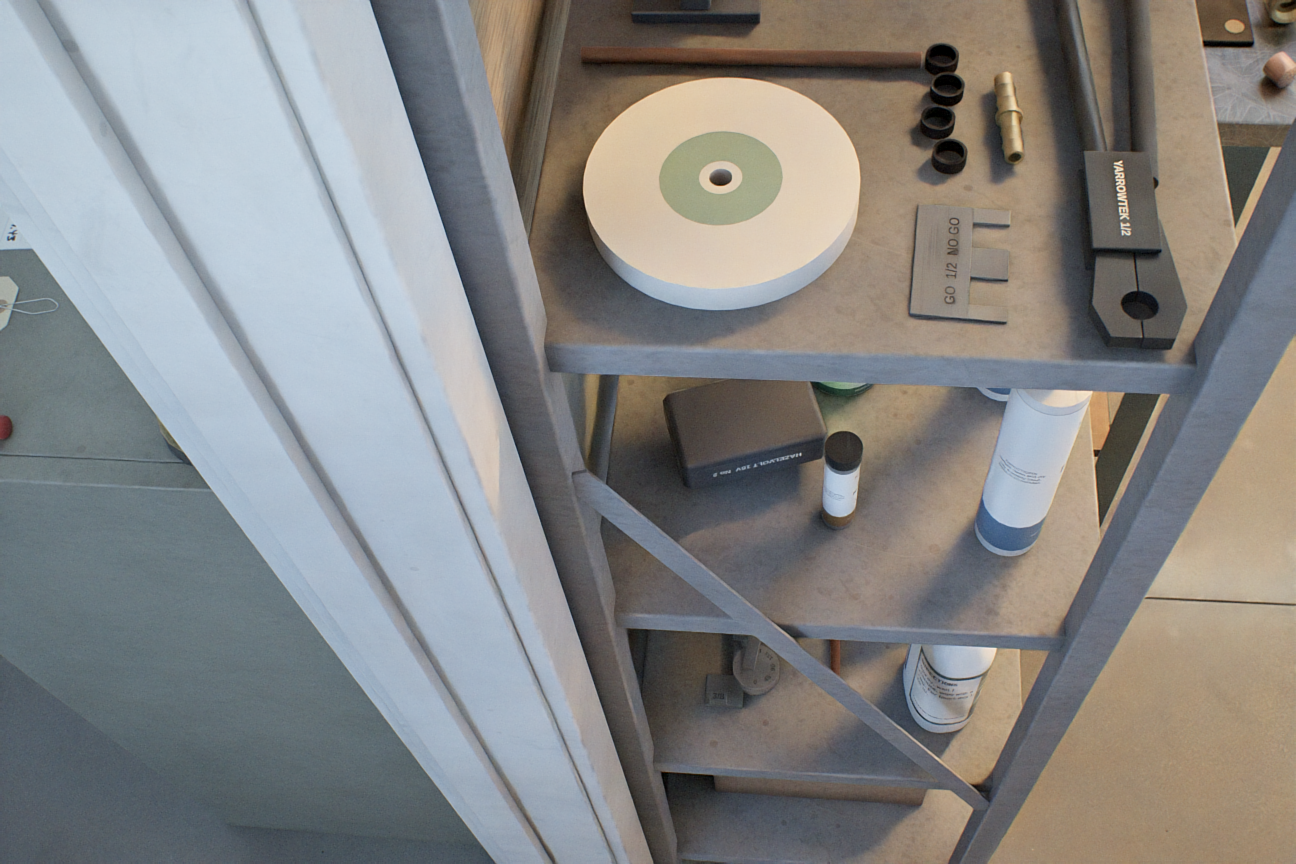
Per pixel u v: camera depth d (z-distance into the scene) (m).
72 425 0.986
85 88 0.451
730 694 1.372
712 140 0.752
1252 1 1.290
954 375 0.701
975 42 0.799
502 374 0.719
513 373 0.717
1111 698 1.847
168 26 0.426
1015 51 0.793
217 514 0.980
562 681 0.952
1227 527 1.960
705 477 1.039
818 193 0.726
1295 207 0.546
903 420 1.087
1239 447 2.024
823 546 1.037
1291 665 1.846
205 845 1.857
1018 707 1.346
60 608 1.185
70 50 0.439
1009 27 0.803
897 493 1.054
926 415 1.087
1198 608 1.901
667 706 1.380
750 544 1.044
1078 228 0.723
